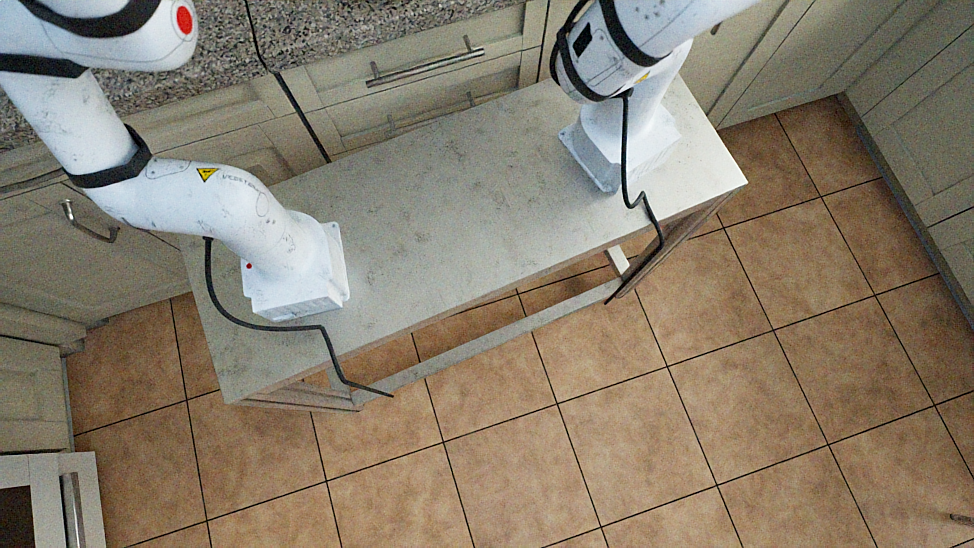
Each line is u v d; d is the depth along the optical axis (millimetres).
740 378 1458
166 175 523
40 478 1185
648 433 1422
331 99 896
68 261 1110
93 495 1337
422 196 820
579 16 896
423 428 1438
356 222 810
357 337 760
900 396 1434
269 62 726
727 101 1396
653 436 1420
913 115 1404
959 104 1279
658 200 810
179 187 519
